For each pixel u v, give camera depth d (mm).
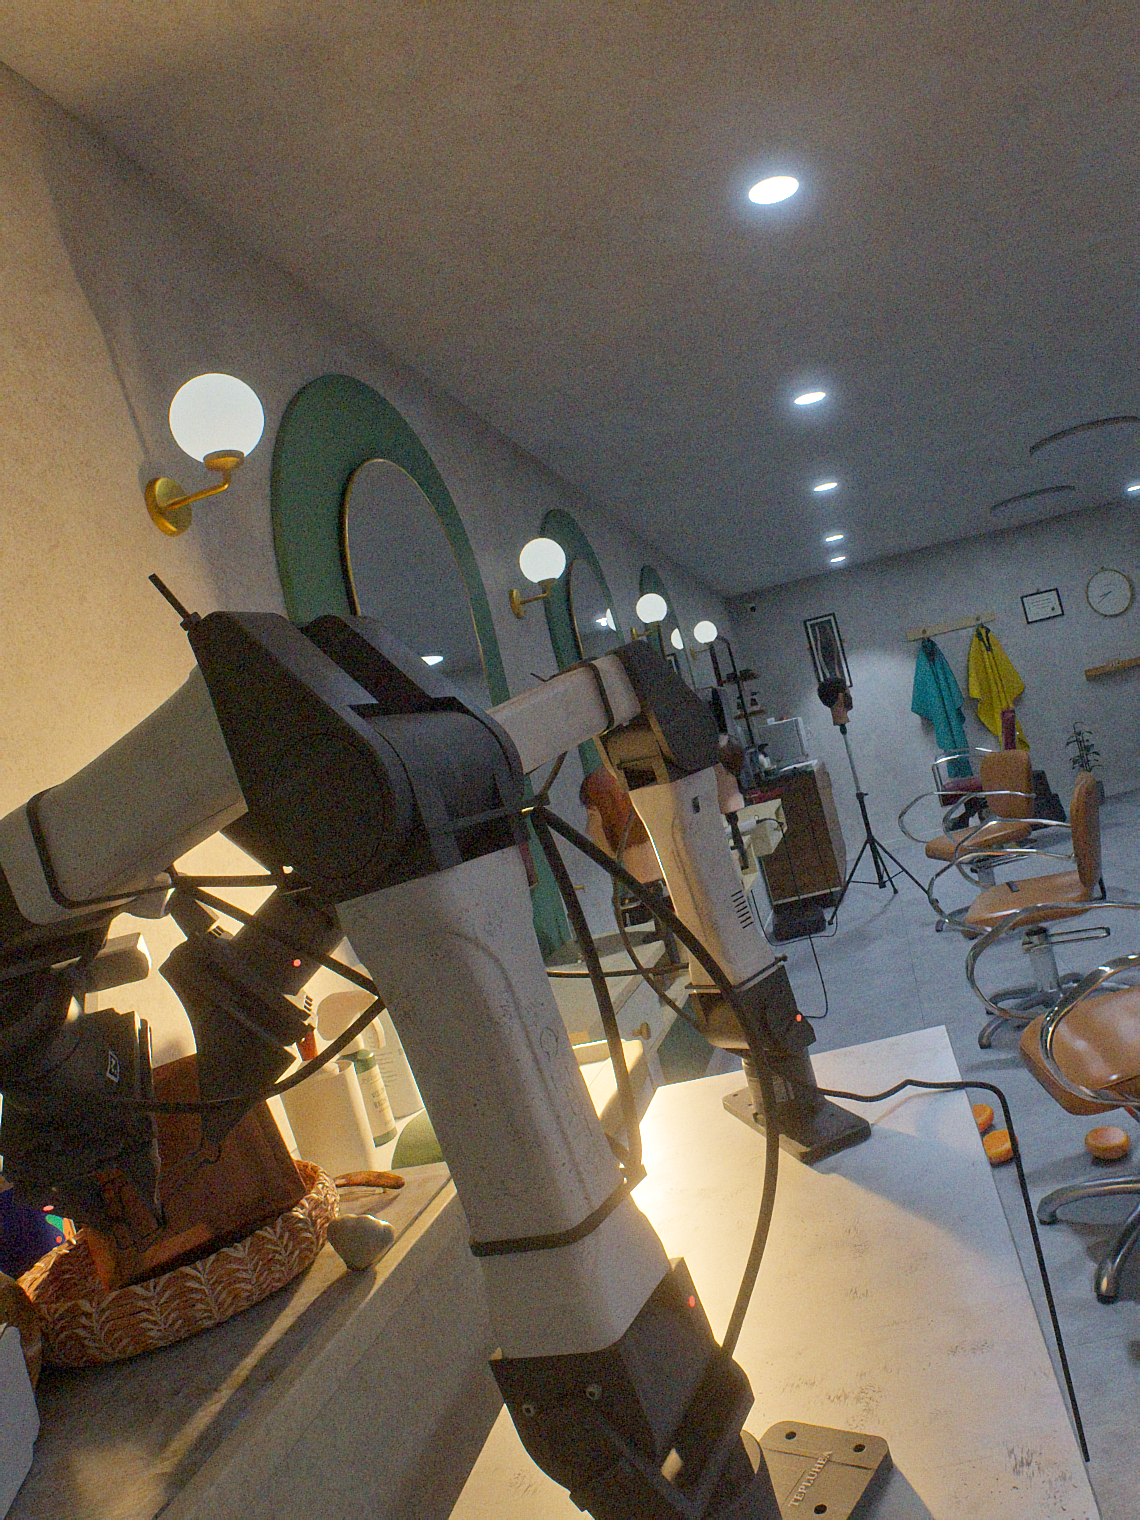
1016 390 4023
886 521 6451
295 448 1682
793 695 8215
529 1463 499
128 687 1155
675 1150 911
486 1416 760
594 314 2398
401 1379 667
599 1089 1117
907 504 6027
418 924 363
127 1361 605
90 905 435
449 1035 372
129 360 1282
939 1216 679
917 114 1832
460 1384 739
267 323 1702
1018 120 1928
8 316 1067
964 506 6580
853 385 3478
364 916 369
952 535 7801
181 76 1244
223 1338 613
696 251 2203
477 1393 759
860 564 8181
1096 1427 1454
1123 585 8023
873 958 4854
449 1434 702
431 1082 376
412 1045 377
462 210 1784
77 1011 500
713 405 3331
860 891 6689
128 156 1361
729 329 2710
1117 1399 1504
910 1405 486
